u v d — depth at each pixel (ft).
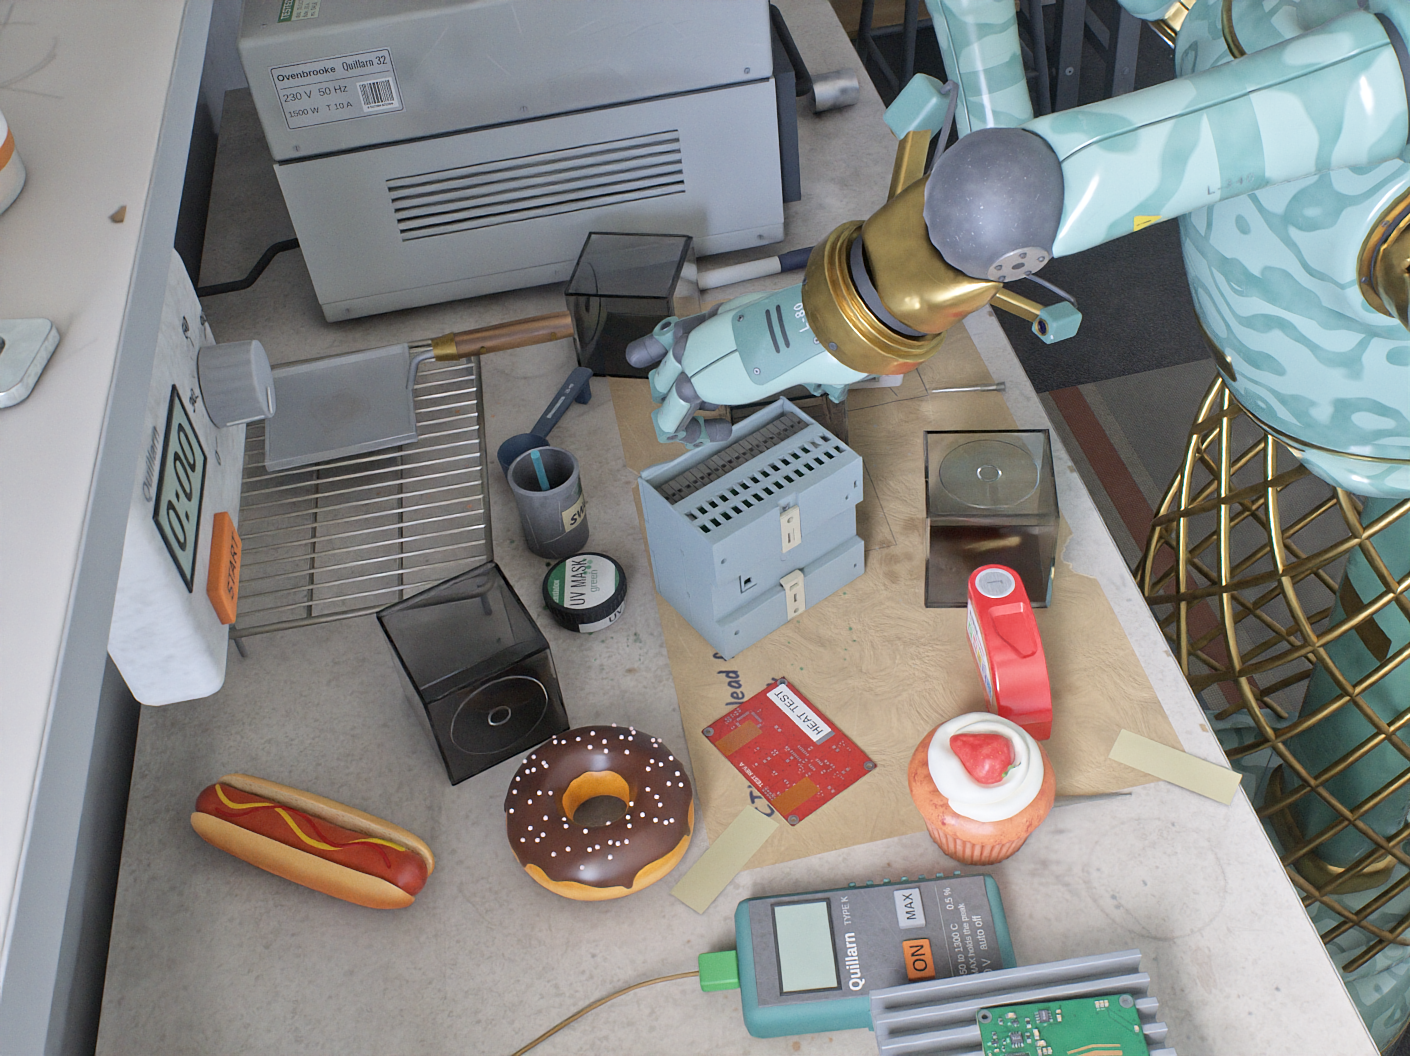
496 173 3.596
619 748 2.637
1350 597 3.981
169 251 1.387
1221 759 2.654
